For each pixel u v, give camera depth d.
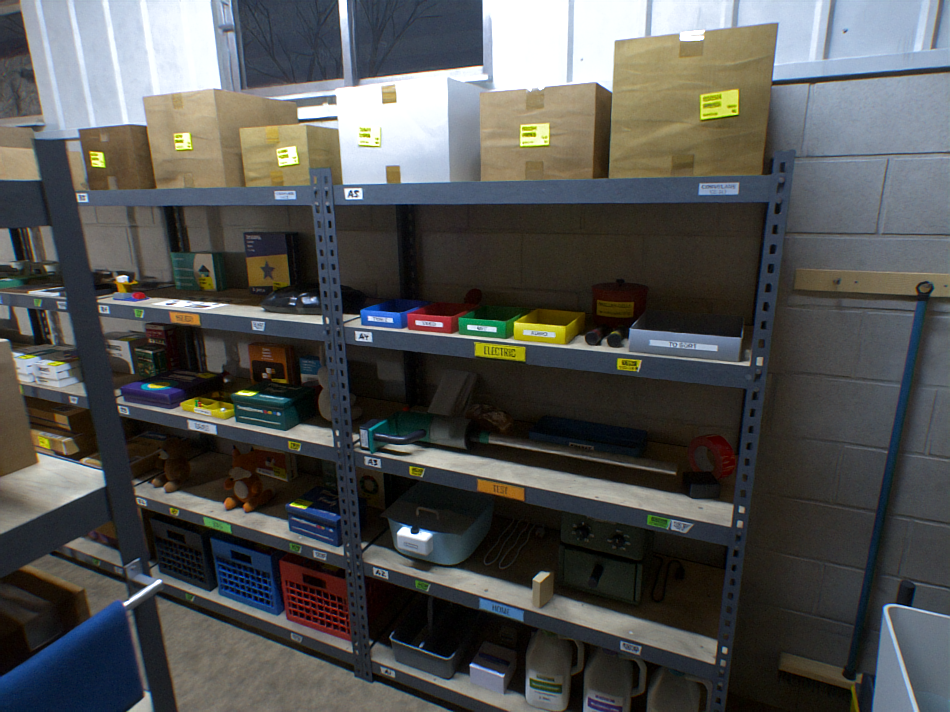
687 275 1.793
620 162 1.365
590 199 1.389
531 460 1.828
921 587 1.742
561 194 1.415
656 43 1.274
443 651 2.172
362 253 2.271
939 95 1.440
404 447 1.936
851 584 1.824
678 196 1.307
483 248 2.053
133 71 2.534
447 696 2.023
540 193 1.435
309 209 2.322
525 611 1.786
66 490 0.826
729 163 1.279
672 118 1.300
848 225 1.587
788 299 1.694
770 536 1.892
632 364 1.448
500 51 1.862
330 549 2.100
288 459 2.581
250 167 1.864
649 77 1.296
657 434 1.962
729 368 1.355
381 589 2.375
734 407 1.835
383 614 2.373
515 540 2.136
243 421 2.158
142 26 2.428
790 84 1.561
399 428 1.945
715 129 1.273
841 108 1.528
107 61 2.583
